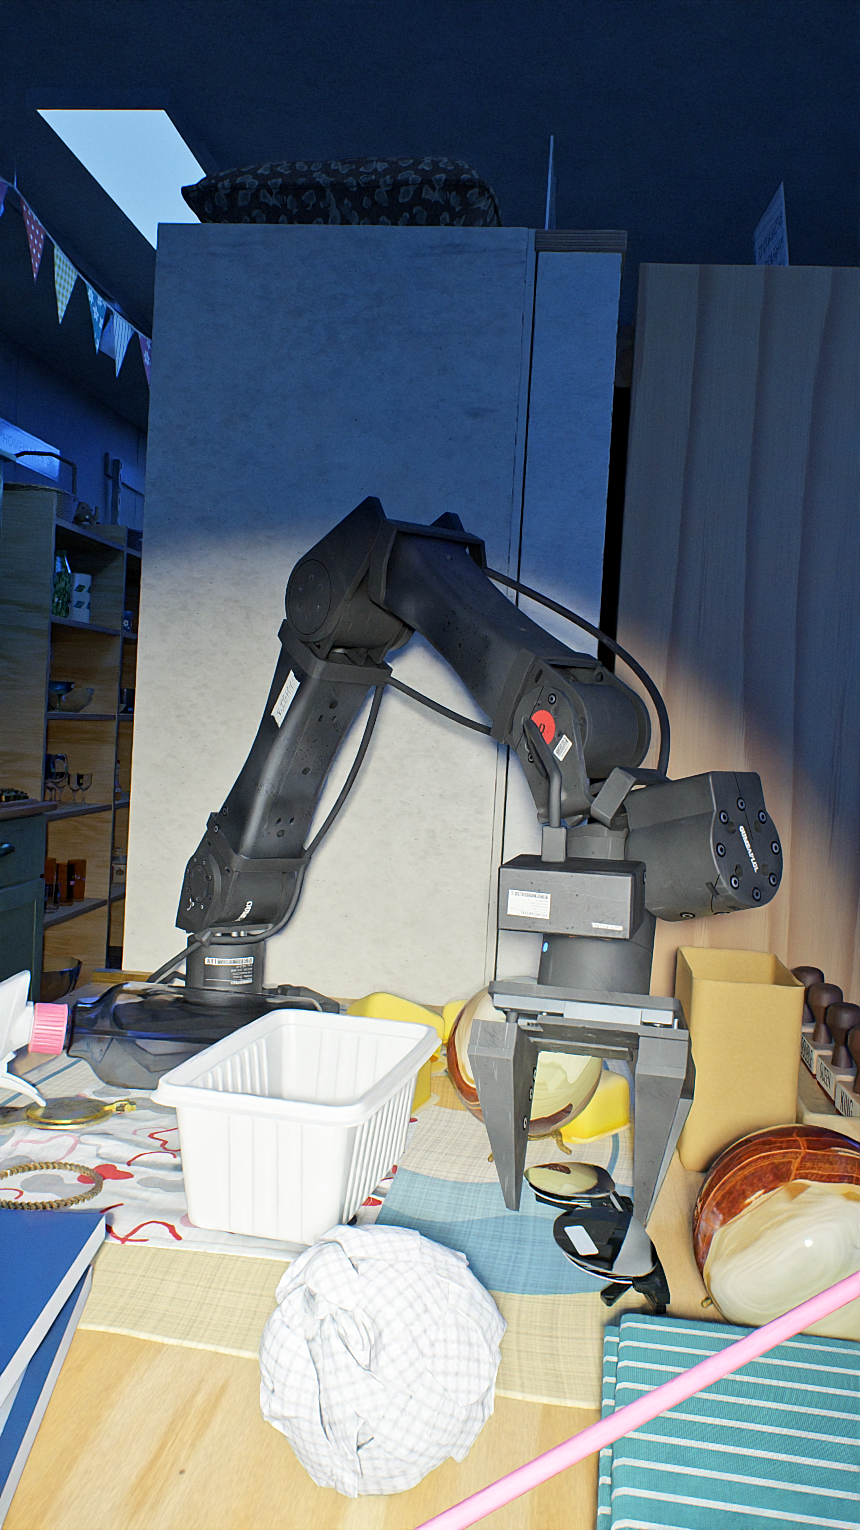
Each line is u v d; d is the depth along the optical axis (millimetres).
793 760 1161
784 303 1150
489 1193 704
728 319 1155
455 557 818
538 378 1174
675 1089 611
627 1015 627
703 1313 574
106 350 3641
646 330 1164
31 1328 454
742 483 1158
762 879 629
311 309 1196
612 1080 826
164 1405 474
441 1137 794
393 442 1191
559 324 1170
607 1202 641
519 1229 656
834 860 1160
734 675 1164
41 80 2421
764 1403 419
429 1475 440
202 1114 617
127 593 4936
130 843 1231
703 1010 756
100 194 2949
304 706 893
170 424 1214
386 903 1205
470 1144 784
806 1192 507
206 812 1222
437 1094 885
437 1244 456
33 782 3731
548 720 690
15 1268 500
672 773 1173
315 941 1214
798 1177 513
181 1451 445
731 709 1166
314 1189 608
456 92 2377
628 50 2197
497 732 730
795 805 1162
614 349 1165
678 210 2857
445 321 1182
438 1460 417
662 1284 572
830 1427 407
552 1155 772
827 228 2910
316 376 1197
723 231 2961
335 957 1212
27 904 3575
